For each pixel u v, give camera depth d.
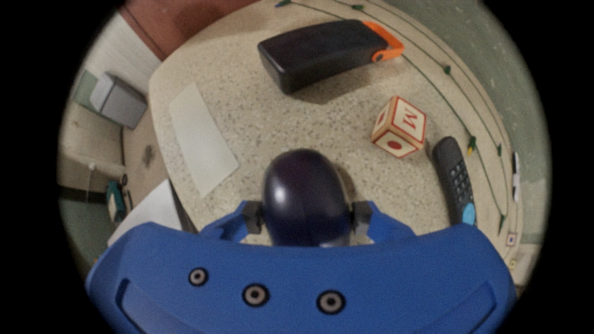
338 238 0.081
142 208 0.126
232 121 0.126
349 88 0.129
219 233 0.064
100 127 0.507
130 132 0.975
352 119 0.124
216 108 0.129
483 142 0.121
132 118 0.867
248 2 0.188
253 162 0.120
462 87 0.136
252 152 0.121
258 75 0.134
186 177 0.119
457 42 0.129
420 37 0.154
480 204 0.108
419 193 0.114
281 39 0.100
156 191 0.129
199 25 0.169
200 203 0.115
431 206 0.111
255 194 0.116
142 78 0.839
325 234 0.079
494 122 0.128
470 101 0.132
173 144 0.125
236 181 0.118
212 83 0.135
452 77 0.132
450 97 0.131
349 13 0.158
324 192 0.082
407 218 0.111
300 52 0.097
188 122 0.127
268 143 0.122
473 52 0.106
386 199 0.114
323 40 0.100
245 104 0.128
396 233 0.063
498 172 0.113
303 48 0.098
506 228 0.093
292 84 0.112
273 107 0.127
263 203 0.088
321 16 0.154
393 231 0.064
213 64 0.140
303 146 0.121
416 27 0.162
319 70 0.110
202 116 0.127
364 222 0.085
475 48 0.091
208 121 0.126
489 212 0.105
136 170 0.897
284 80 0.105
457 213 0.093
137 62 0.614
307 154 0.094
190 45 0.156
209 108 0.129
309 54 0.097
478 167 0.115
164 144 0.125
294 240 0.079
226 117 0.127
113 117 0.589
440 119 0.125
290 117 0.125
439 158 0.101
